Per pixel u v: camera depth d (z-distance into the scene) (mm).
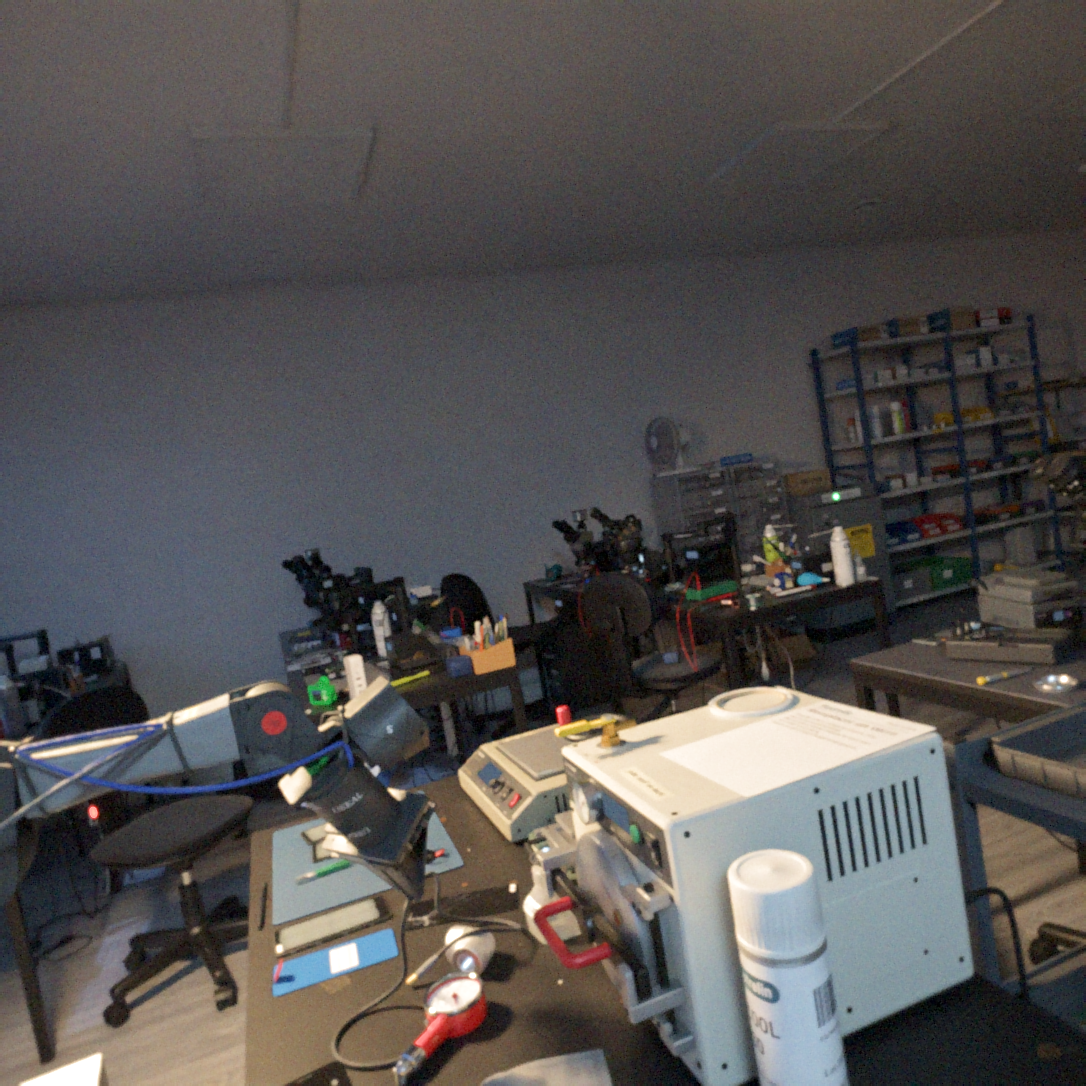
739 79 2951
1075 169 4848
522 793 1248
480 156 3235
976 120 3765
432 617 3236
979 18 2774
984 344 6053
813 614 5110
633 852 719
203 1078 1944
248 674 4394
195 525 4297
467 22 2316
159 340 4229
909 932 718
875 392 5807
